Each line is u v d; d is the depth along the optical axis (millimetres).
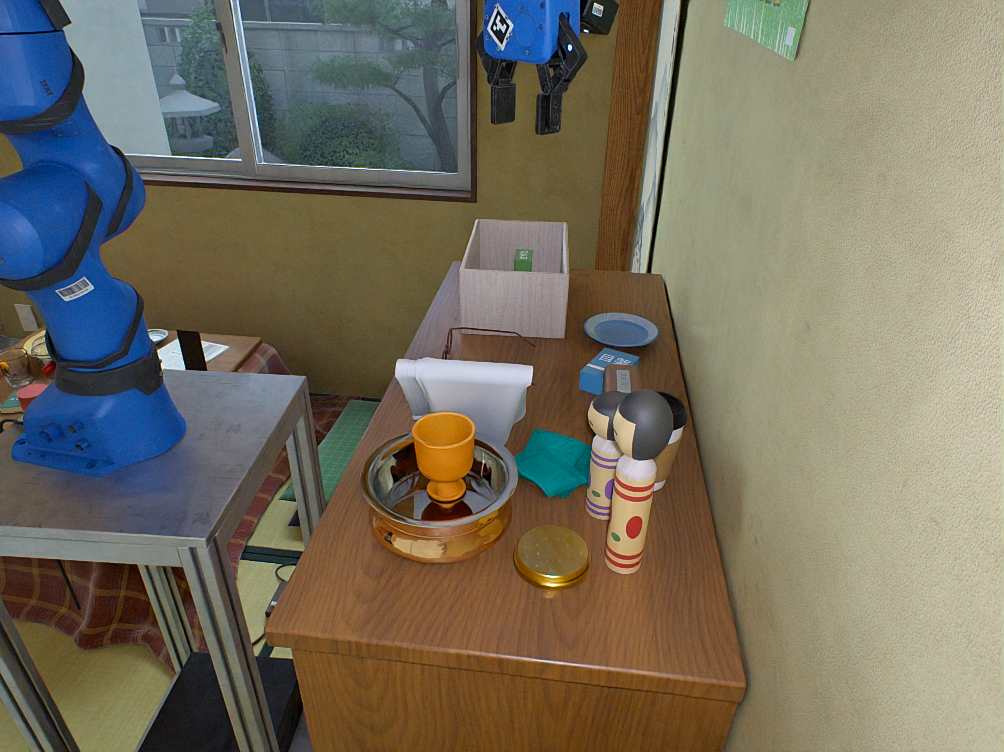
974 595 280
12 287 760
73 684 1651
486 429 780
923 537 323
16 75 698
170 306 2686
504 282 1049
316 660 627
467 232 2383
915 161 360
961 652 286
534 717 631
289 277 2557
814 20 545
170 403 977
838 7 493
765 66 688
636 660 580
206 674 1401
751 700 568
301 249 2492
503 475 704
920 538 325
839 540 418
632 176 2206
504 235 1271
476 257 1228
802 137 552
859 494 395
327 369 2748
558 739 644
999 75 292
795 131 571
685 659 582
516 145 2212
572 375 993
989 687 266
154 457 948
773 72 655
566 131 2171
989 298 286
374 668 623
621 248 2333
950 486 304
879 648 357
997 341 279
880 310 387
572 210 2298
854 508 400
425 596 635
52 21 708
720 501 731
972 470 289
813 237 507
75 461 922
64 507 857
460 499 715
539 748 655
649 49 1990
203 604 875
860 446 399
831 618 420
